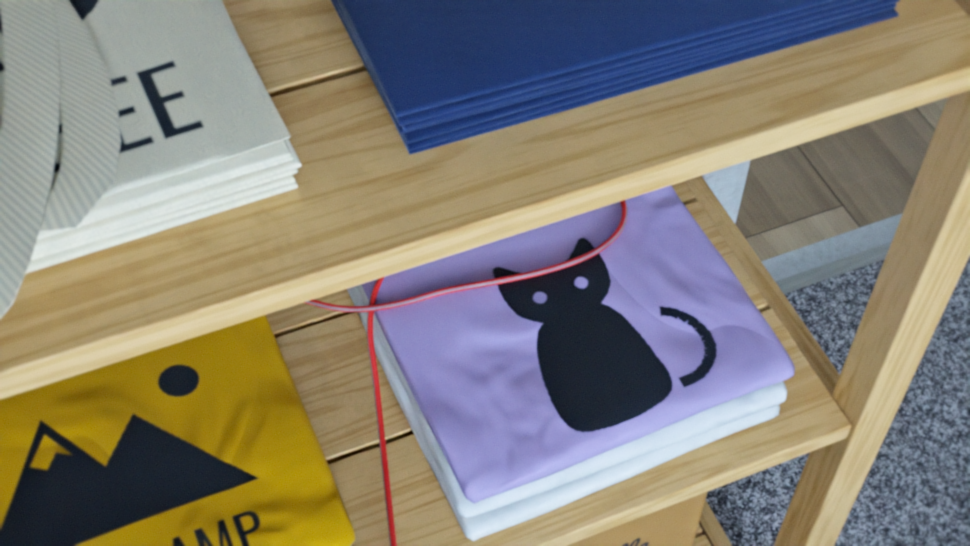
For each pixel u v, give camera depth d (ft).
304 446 2.847
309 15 2.286
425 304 3.077
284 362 2.994
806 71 2.210
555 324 3.044
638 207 3.275
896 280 2.794
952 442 5.046
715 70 2.210
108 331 1.874
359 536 2.980
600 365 2.978
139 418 2.865
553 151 2.094
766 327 3.061
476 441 2.871
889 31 2.273
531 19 2.153
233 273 1.940
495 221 2.016
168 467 2.799
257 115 1.997
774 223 5.703
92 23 2.120
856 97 2.174
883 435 3.259
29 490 2.767
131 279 1.931
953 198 2.516
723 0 2.185
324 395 3.209
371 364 3.071
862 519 4.844
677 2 2.181
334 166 2.071
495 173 2.064
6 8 2.111
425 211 2.016
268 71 2.200
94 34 2.104
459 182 2.052
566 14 2.161
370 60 2.094
